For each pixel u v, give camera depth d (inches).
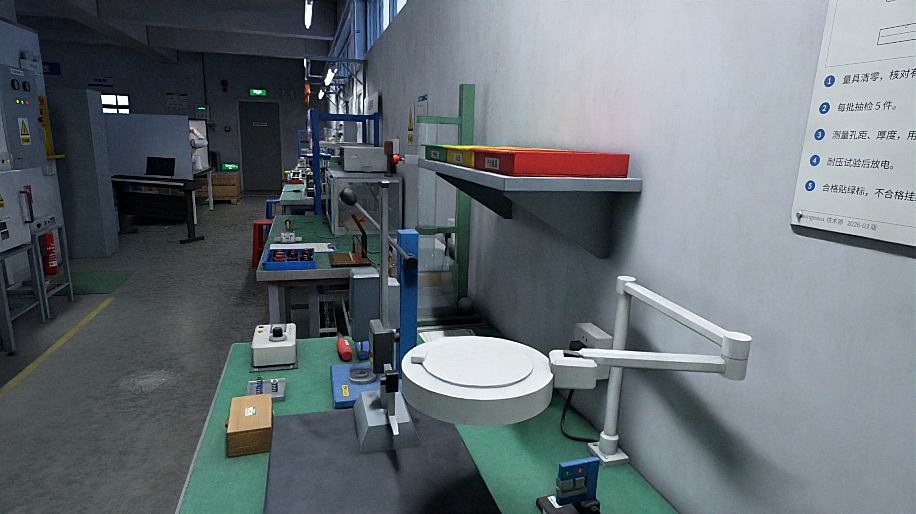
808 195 23.50
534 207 36.85
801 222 23.88
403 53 115.11
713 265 29.38
